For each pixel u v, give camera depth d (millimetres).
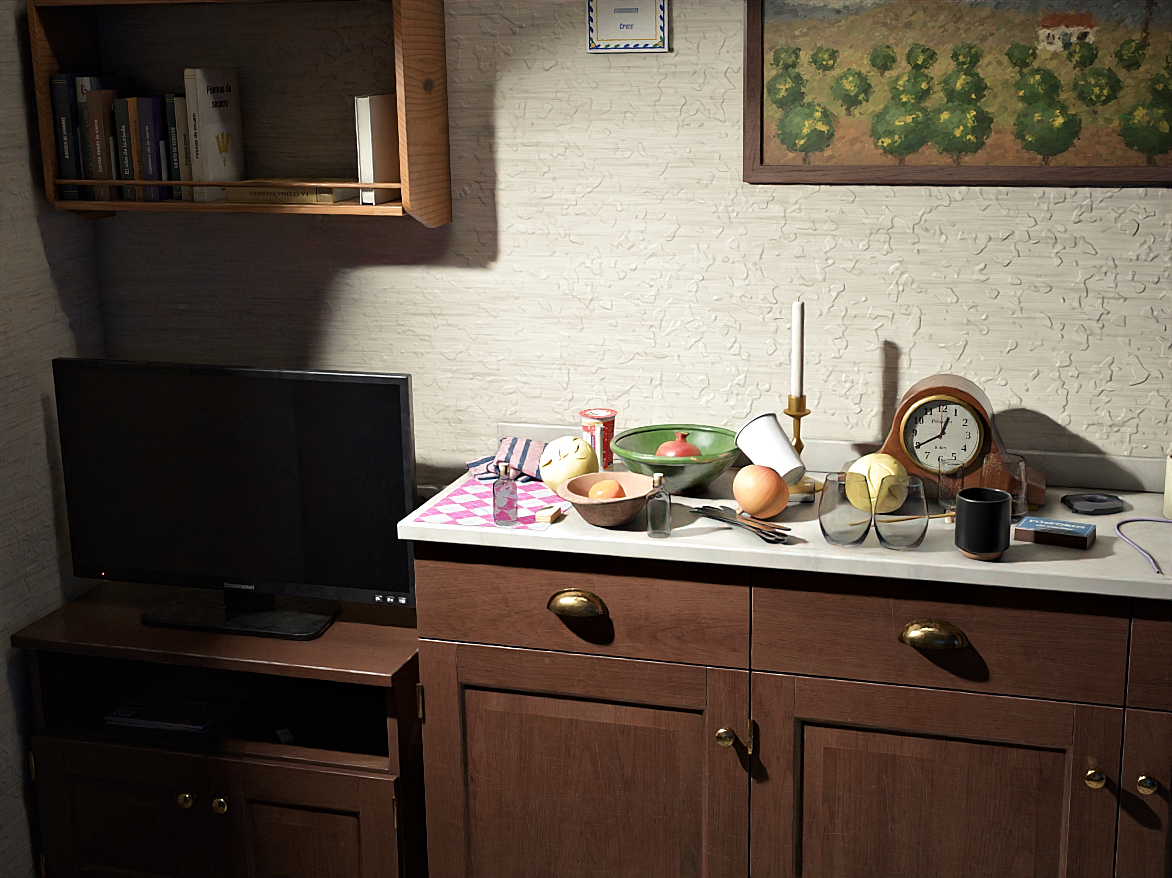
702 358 2949
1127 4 2592
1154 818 2435
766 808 2621
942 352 2819
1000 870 2529
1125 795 2440
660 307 2949
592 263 2967
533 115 2932
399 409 2883
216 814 3011
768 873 2648
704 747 2629
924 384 2695
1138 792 2433
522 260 3005
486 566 2664
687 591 2569
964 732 2491
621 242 2941
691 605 2573
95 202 3013
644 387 2995
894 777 2544
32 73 3045
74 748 3071
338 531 2980
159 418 3034
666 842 2691
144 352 3293
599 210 2938
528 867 2782
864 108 2751
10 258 3011
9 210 3000
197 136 2953
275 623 3028
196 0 2854
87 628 3062
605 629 2628
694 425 2922
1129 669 2392
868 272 2823
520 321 3036
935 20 2683
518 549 2639
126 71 3151
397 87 2781
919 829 2553
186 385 3000
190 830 3037
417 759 2973
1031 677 2438
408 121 2802
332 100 3040
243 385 2964
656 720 2645
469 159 2988
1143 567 2382
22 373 3063
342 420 2922
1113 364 2739
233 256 3180
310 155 3080
